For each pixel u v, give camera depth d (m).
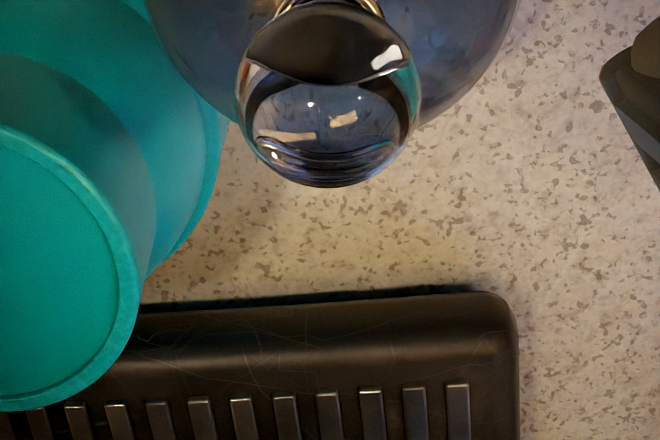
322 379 0.335
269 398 0.338
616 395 0.381
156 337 0.337
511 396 0.344
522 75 0.329
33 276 0.255
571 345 0.371
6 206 0.247
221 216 0.346
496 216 0.349
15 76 0.253
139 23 0.285
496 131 0.337
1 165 0.243
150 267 0.292
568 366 0.375
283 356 0.334
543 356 0.373
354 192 0.344
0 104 0.243
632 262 0.358
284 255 0.353
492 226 0.351
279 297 0.359
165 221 0.286
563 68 0.329
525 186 0.345
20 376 0.268
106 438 0.344
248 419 0.338
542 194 0.346
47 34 0.266
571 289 0.362
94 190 0.245
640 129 0.069
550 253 0.355
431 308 0.341
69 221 0.249
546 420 0.385
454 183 0.344
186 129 0.289
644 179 0.345
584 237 0.353
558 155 0.341
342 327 0.337
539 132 0.337
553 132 0.337
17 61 0.259
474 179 0.343
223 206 0.344
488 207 0.348
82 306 0.259
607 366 0.376
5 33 0.263
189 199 0.297
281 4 0.236
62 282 0.256
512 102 0.333
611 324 0.368
